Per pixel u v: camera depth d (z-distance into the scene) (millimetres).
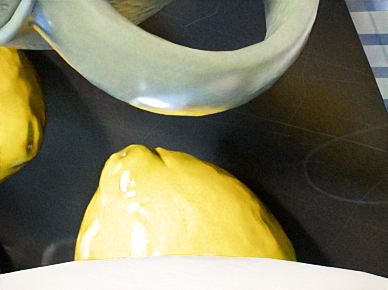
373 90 255
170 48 191
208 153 307
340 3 246
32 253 405
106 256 272
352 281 65
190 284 61
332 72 260
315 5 210
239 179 290
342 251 295
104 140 335
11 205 395
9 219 402
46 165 364
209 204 272
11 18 203
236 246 270
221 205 273
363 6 241
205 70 193
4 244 415
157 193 270
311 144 278
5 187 390
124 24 190
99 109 327
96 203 279
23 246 407
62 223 379
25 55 316
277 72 204
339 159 275
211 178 278
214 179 278
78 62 199
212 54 194
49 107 343
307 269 66
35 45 222
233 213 273
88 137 339
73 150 349
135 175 272
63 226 380
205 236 268
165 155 280
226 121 294
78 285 62
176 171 275
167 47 191
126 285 61
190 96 197
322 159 279
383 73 248
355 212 283
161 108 202
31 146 302
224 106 204
